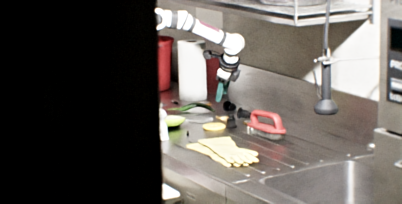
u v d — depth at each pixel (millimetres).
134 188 577
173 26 3179
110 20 551
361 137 3300
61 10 544
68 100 555
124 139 568
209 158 3178
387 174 2307
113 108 561
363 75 3271
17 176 552
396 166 2213
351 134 3344
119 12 553
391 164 2290
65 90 553
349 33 3306
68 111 556
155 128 577
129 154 571
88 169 569
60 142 557
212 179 2981
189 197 3176
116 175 569
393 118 2269
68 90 554
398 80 2229
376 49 3198
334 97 3399
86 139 566
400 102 2237
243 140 3393
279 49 3673
